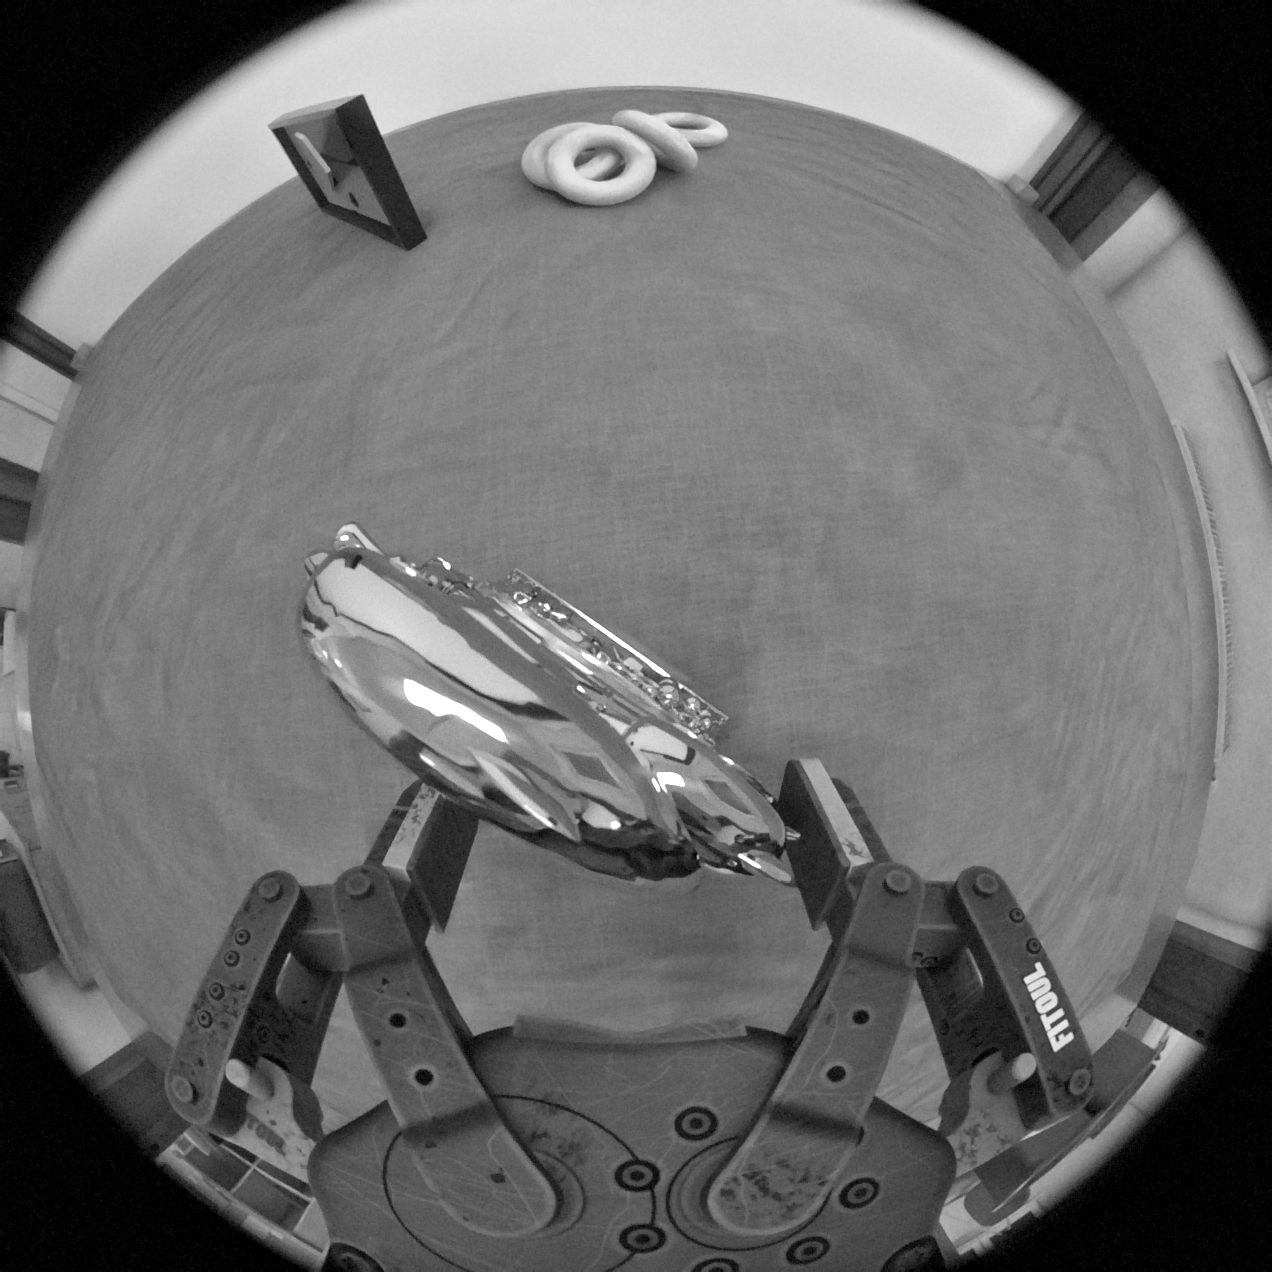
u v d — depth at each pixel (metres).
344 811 0.194
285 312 0.209
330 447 0.203
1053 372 0.210
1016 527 0.202
